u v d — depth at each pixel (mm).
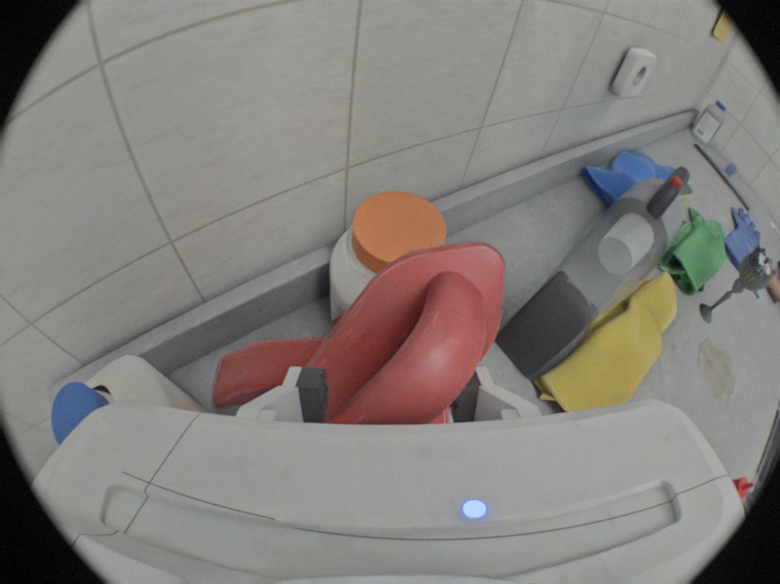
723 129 784
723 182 720
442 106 302
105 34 106
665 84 548
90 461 67
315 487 78
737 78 642
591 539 60
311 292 370
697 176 686
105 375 162
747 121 685
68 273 190
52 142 124
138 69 135
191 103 174
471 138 365
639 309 406
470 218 451
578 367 357
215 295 323
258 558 58
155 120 166
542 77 339
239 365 285
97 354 266
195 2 126
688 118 777
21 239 142
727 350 427
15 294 159
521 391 366
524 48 288
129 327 274
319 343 274
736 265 535
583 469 79
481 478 81
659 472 72
